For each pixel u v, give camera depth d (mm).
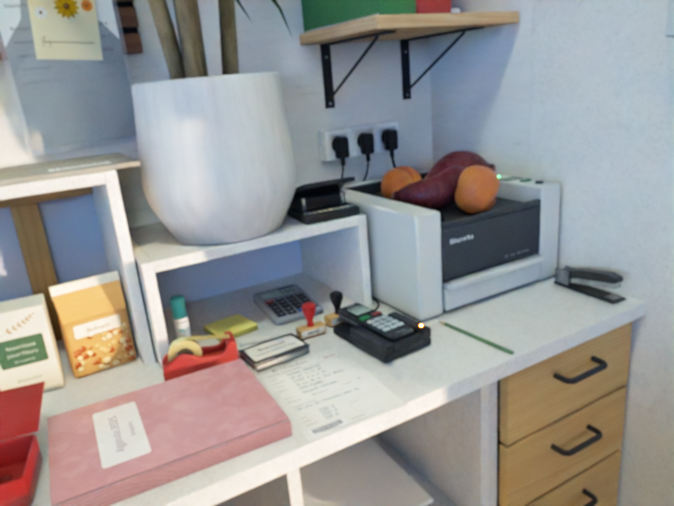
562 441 995
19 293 1032
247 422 712
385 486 995
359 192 1174
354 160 1334
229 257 1224
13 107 967
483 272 1042
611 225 1040
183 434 699
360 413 750
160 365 923
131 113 1037
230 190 867
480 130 1278
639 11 909
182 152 849
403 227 976
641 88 934
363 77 1295
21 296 1035
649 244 983
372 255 1090
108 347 925
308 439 706
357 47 1270
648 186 961
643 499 1115
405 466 1131
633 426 1097
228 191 866
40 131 971
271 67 1180
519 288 1119
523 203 1062
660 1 877
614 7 943
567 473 1027
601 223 1058
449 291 1009
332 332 998
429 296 993
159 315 893
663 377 1017
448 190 1072
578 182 1082
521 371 892
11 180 783
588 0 981
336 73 1258
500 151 1239
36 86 952
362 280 1080
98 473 640
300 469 1058
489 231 1030
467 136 1320
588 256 1100
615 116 985
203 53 920
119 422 737
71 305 889
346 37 1087
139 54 1047
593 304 1018
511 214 1049
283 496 766
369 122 1330
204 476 656
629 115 963
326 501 972
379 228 1046
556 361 932
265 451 691
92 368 917
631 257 1019
